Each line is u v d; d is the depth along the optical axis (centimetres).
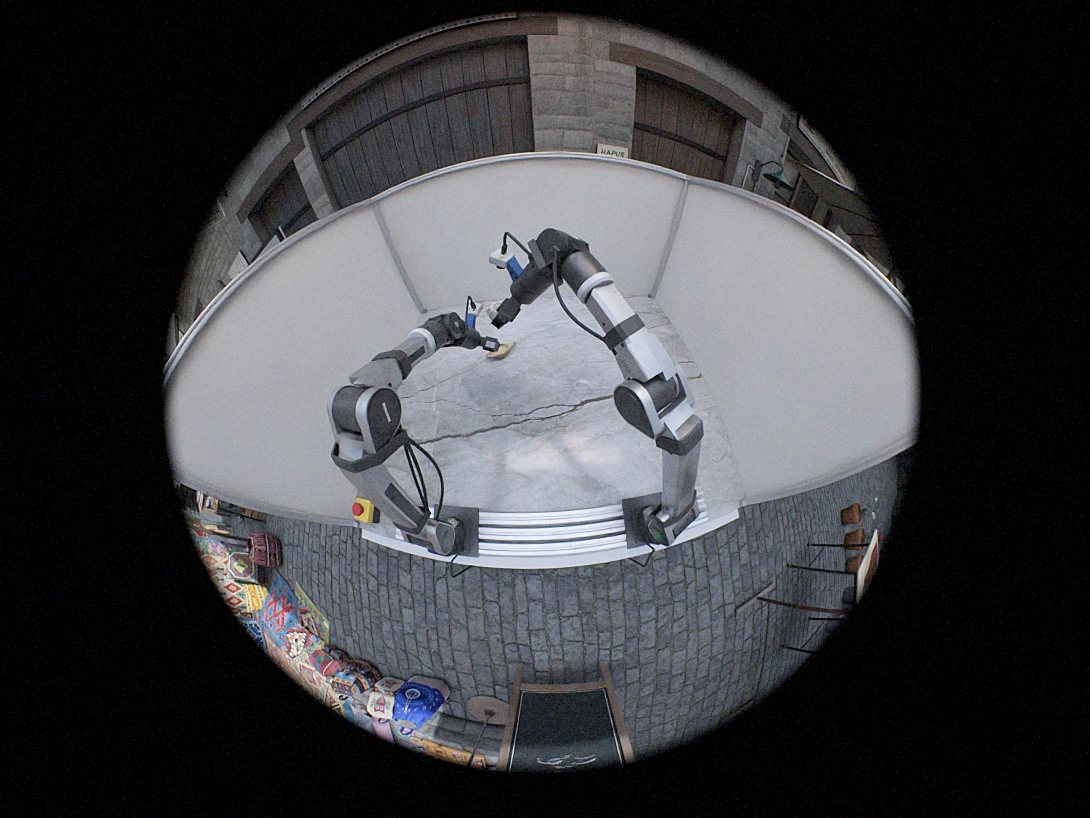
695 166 64.6
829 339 15.2
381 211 48.4
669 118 39.2
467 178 46.9
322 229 27.6
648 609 70.4
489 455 55.3
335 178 45.3
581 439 56.8
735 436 49.1
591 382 67.2
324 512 31.9
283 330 24.4
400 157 55.2
